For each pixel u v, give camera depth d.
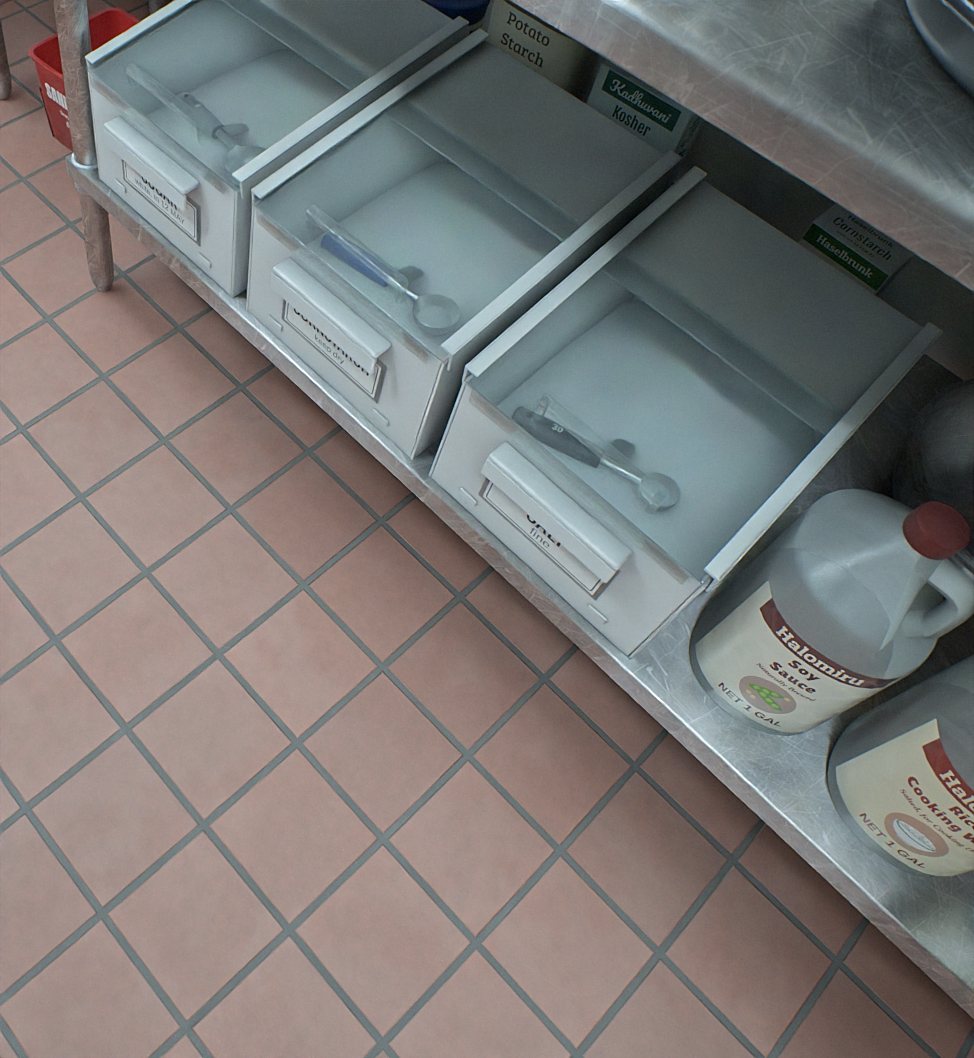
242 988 1.020
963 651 0.966
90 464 1.384
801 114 0.470
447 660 1.235
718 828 1.122
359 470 1.390
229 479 1.376
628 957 1.043
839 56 0.490
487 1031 1.001
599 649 0.968
